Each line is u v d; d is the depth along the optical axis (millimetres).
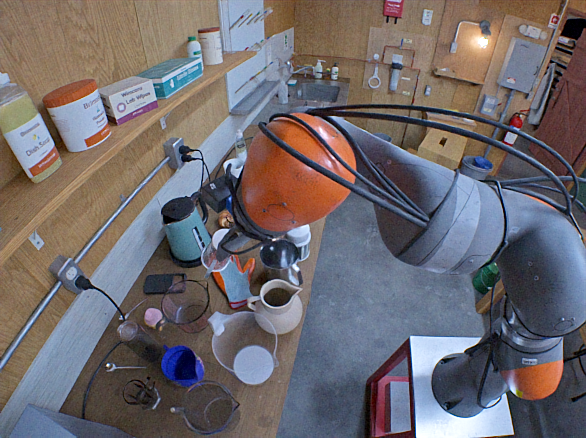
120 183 791
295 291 727
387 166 332
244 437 577
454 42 2147
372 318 1748
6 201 381
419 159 312
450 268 298
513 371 464
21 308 482
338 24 2367
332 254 2149
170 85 698
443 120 2515
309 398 1384
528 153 3572
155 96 629
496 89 2337
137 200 889
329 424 1275
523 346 414
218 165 1444
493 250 284
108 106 558
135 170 852
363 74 2666
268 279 895
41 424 303
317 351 1592
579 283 240
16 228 332
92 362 682
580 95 2469
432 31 2176
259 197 302
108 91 556
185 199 900
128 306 835
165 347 651
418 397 776
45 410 342
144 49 748
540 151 3342
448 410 721
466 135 225
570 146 2659
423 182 285
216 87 1287
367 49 2464
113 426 560
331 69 2711
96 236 699
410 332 1660
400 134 3029
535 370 420
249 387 674
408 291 1891
